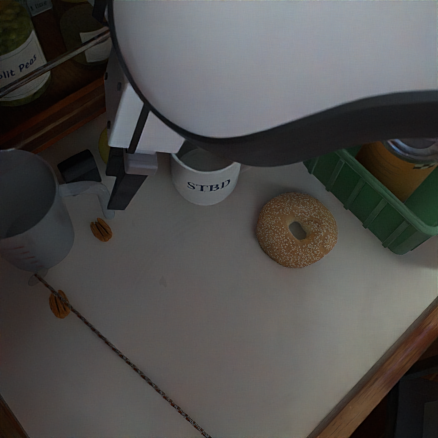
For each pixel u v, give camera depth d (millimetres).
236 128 142
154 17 130
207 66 129
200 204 535
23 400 439
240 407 446
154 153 359
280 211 510
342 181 514
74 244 509
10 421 274
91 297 485
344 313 491
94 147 565
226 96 133
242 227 529
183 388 450
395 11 105
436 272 517
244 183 554
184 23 126
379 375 428
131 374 454
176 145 352
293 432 439
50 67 493
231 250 516
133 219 526
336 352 473
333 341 478
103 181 545
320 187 557
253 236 524
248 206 541
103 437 428
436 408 1038
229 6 118
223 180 484
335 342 477
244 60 124
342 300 497
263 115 134
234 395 450
